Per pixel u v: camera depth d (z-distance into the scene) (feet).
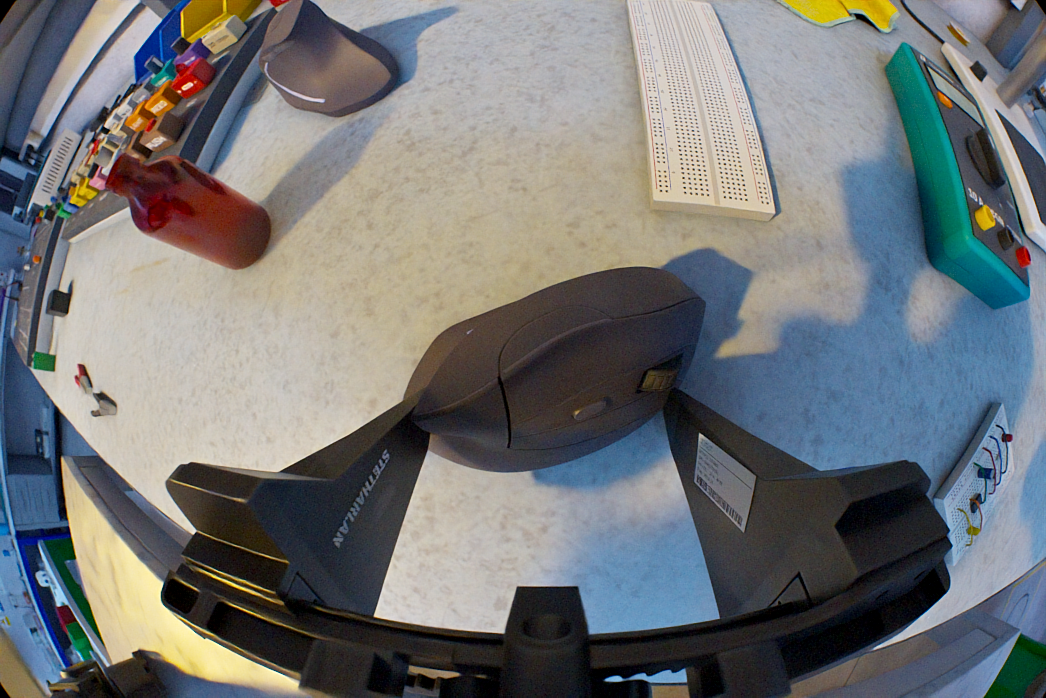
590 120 0.531
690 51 0.490
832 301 0.440
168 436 0.602
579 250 0.506
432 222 0.546
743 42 0.511
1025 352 0.321
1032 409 0.297
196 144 0.607
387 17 0.659
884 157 0.441
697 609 0.418
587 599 0.445
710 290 0.472
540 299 0.304
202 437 0.580
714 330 0.465
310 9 0.411
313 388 0.545
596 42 0.553
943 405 0.378
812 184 0.463
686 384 0.463
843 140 0.459
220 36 0.574
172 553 0.622
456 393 0.255
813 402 0.430
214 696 0.437
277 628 0.170
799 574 0.171
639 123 0.518
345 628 0.172
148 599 0.497
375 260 0.554
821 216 0.455
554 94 0.547
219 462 0.565
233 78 0.633
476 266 0.526
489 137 0.553
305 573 0.195
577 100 0.539
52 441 4.814
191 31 0.799
